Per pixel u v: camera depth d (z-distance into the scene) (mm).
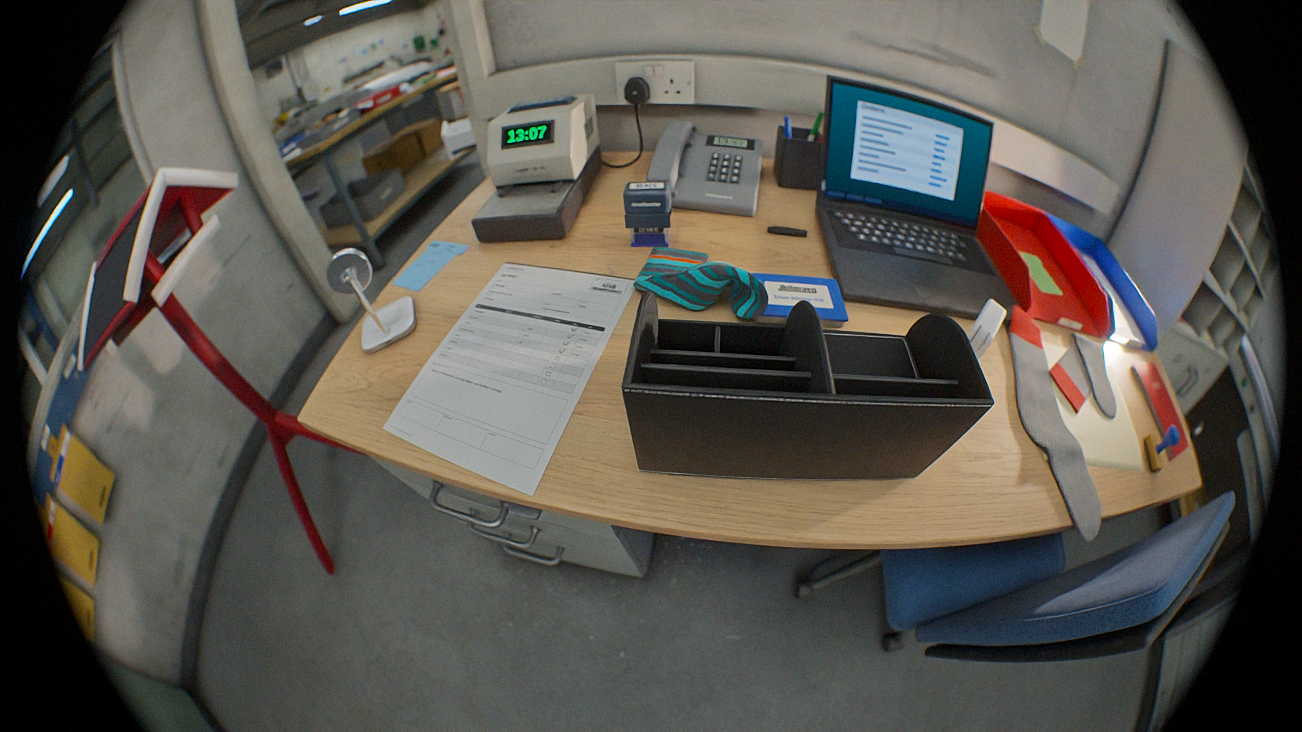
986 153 448
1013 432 315
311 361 1476
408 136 2299
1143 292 421
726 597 858
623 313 461
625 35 602
